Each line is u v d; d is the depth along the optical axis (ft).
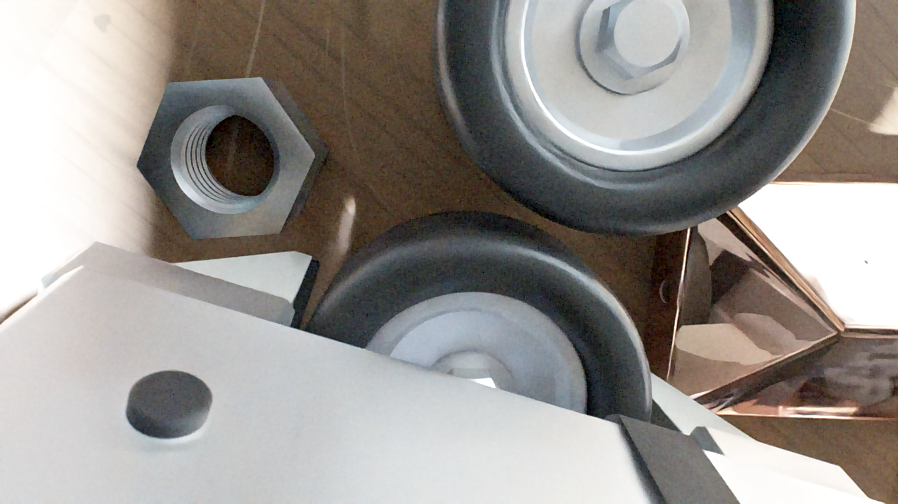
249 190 0.416
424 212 0.422
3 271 0.427
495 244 0.279
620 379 0.291
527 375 0.319
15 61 0.395
